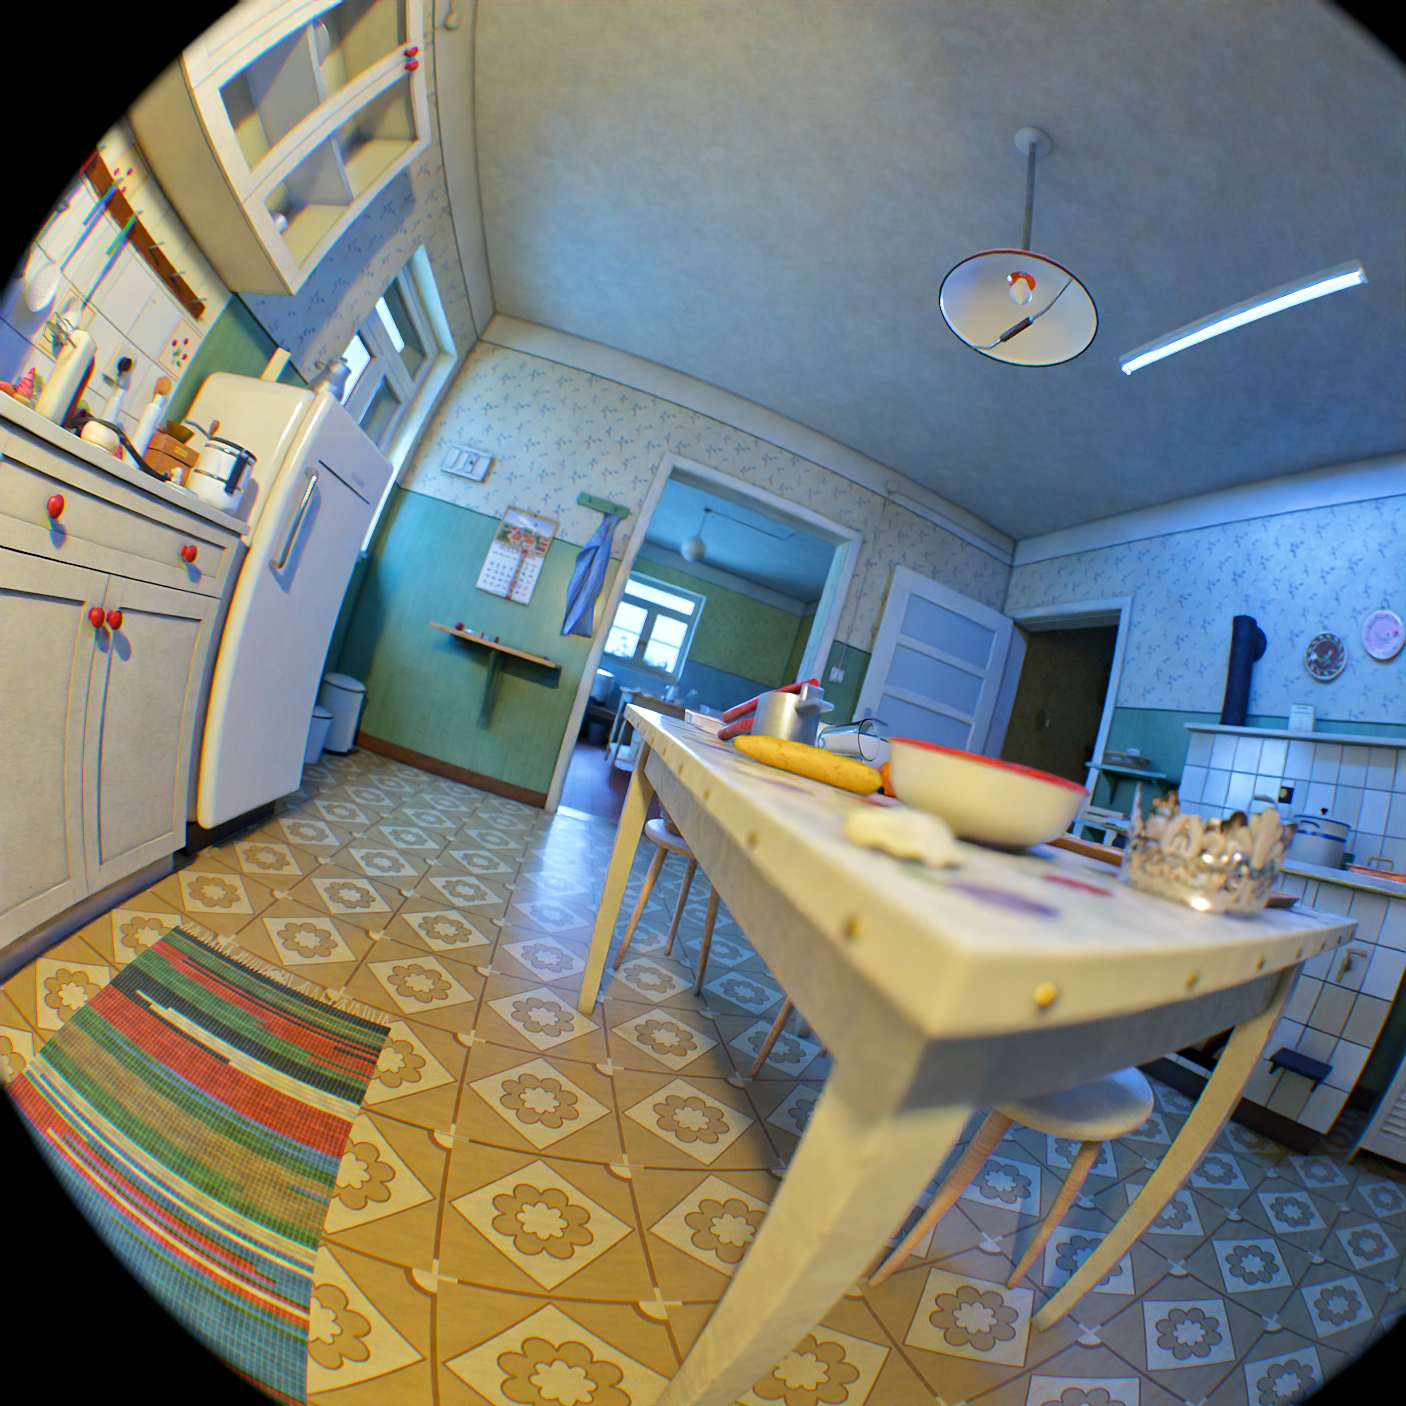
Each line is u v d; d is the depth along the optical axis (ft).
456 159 3.927
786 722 2.219
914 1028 0.623
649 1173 2.176
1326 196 1.706
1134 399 6.568
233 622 2.659
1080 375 6.637
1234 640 6.394
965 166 3.895
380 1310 0.575
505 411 8.698
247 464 2.260
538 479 9.024
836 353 8.206
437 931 3.881
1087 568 10.376
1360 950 2.547
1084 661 13.863
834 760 1.885
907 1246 1.607
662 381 9.738
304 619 3.719
